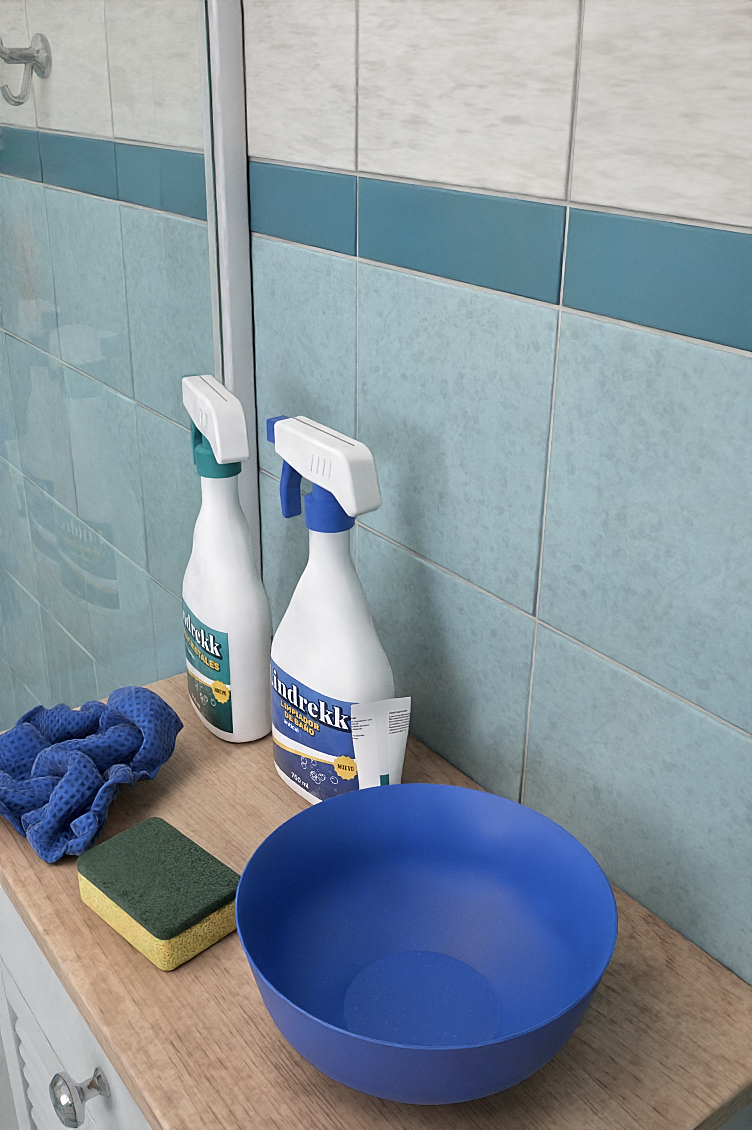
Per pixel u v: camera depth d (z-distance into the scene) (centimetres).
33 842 73.1
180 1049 59.4
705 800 63.7
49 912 68.8
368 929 65.9
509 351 68.1
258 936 60.1
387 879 67.7
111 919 67.1
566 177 61.1
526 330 66.5
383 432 81.1
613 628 66.5
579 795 72.8
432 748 85.9
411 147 71.0
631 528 63.3
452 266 70.5
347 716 73.4
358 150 75.5
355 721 70.9
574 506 66.7
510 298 67.1
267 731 86.3
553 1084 57.5
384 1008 61.5
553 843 63.9
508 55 62.3
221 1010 61.9
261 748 85.5
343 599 72.7
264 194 86.5
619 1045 59.9
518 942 64.3
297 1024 52.2
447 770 83.1
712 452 57.4
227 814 78.0
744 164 51.8
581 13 57.6
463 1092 51.8
